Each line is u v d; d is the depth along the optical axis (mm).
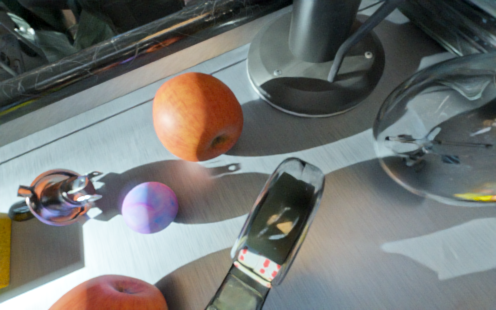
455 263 135
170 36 199
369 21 107
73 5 864
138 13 1281
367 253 142
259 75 186
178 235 159
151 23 198
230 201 164
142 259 155
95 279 114
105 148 193
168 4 1319
